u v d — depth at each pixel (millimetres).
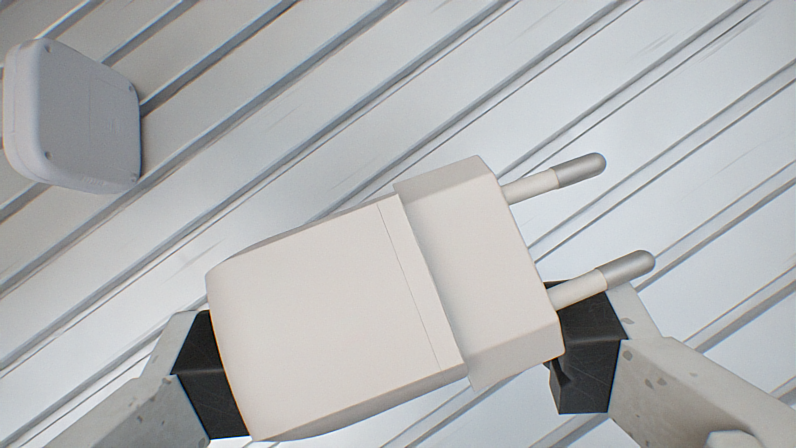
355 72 332
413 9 332
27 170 275
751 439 62
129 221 341
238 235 329
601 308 84
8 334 343
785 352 278
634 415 82
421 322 70
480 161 85
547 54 323
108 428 74
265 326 71
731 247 288
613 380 84
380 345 70
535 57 318
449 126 329
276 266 73
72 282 341
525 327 76
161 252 345
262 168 333
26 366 338
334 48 349
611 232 298
